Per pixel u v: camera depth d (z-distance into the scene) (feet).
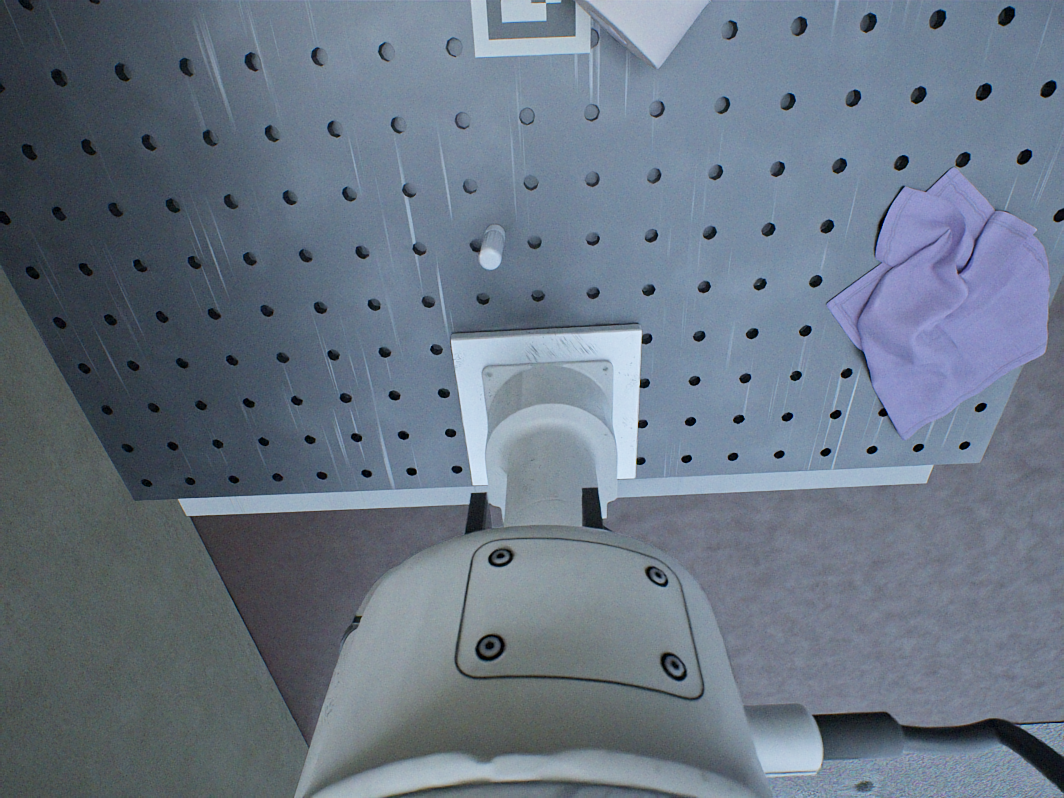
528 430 1.684
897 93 1.486
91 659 4.202
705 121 1.522
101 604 4.323
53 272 1.737
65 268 1.730
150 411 2.012
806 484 2.217
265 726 6.636
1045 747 0.284
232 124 1.520
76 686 4.056
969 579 6.003
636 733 0.260
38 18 1.387
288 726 7.192
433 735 0.262
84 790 4.072
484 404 1.945
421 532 5.591
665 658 0.302
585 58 1.444
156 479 2.179
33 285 1.759
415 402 1.996
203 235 1.680
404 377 1.942
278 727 6.938
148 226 1.664
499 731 0.257
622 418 1.977
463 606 0.322
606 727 0.260
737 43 1.426
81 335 1.852
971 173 1.593
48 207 1.632
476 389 1.913
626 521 5.523
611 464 1.772
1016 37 1.417
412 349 1.885
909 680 6.994
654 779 0.211
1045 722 7.563
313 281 1.758
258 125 1.522
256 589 6.036
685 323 1.839
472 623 0.312
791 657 6.716
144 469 2.152
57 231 1.670
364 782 0.219
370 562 5.817
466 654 0.296
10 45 1.417
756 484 2.215
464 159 1.572
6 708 3.523
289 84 1.471
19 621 3.644
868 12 1.390
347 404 1.999
